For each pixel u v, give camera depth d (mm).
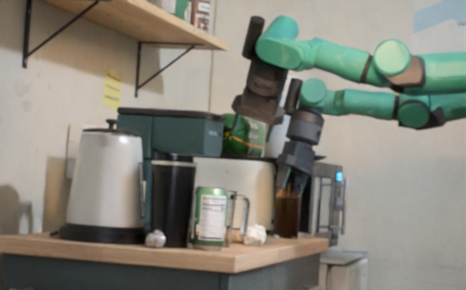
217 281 2188
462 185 3668
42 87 2565
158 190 2271
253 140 3417
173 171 2261
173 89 3490
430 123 2970
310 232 3210
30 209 2541
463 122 3676
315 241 2962
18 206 2481
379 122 3739
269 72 2592
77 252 2235
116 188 2284
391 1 3748
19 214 2488
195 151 2488
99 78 2896
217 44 3141
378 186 3730
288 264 2717
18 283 2282
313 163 3197
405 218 3705
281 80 2616
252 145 3412
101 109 2921
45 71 2576
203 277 2194
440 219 3679
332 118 3775
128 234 2276
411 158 3709
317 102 2988
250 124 3389
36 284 2273
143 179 2519
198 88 3747
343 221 3468
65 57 2680
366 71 2523
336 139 3769
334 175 3497
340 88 3774
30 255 2279
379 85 2531
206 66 3823
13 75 2420
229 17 3873
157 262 2196
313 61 2551
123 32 2983
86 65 2807
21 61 2453
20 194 2487
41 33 2543
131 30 2930
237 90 3855
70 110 2727
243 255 2216
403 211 3707
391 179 3721
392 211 3716
